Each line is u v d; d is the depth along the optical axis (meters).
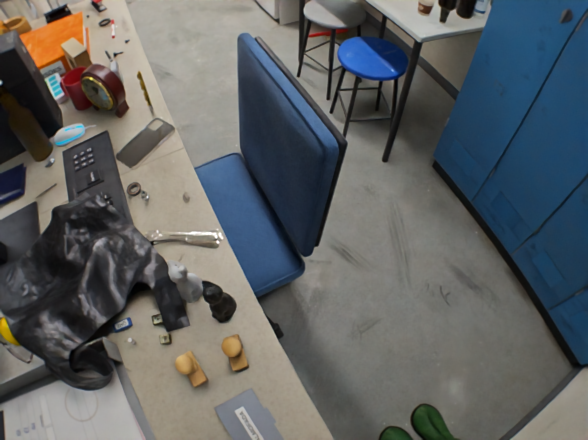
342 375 1.294
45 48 0.985
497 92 1.158
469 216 1.637
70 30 1.032
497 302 1.430
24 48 0.690
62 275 0.671
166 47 2.242
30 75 0.708
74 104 0.907
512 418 1.179
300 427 0.567
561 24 0.804
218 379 0.605
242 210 1.084
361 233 1.585
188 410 0.574
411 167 1.767
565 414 0.962
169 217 0.761
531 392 1.226
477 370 1.289
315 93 2.007
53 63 0.958
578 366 1.235
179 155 0.843
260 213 1.083
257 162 1.025
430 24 1.166
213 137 1.837
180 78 2.071
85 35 1.118
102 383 0.554
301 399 0.592
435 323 1.391
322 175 0.716
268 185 0.999
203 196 0.788
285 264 1.016
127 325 0.637
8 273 0.662
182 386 0.595
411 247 1.555
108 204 0.731
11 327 0.554
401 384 1.274
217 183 1.130
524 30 0.925
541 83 0.964
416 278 1.486
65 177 0.789
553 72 0.902
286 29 2.334
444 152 1.587
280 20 2.331
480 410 1.207
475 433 1.162
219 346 0.634
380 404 1.238
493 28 1.033
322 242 1.561
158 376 0.601
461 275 1.492
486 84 1.189
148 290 0.681
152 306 0.666
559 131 0.976
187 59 2.166
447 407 1.222
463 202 1.657
